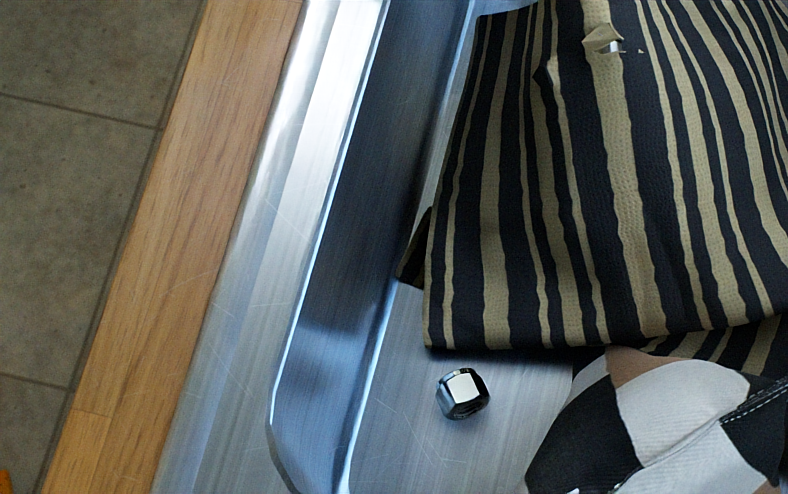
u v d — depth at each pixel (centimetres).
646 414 73.3
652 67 77.1
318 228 70.9
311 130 72.5
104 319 69.8
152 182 72.0
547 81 77.9
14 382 164.1
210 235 71.0
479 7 94.1
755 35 85.9
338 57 73.8
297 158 72.0
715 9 84.0
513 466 84.2
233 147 72.5
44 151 173.3
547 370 86.1
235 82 73.7
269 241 70.6
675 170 78.8
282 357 68.9
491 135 83.6
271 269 70.1
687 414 72.6
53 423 162.4
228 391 68.2
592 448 73.7
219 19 74.9
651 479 72.0
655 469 72.0
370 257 82.4
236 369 68.5
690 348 84.8
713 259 80.1
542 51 78.7
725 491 73.0
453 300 85.3
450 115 91.6
